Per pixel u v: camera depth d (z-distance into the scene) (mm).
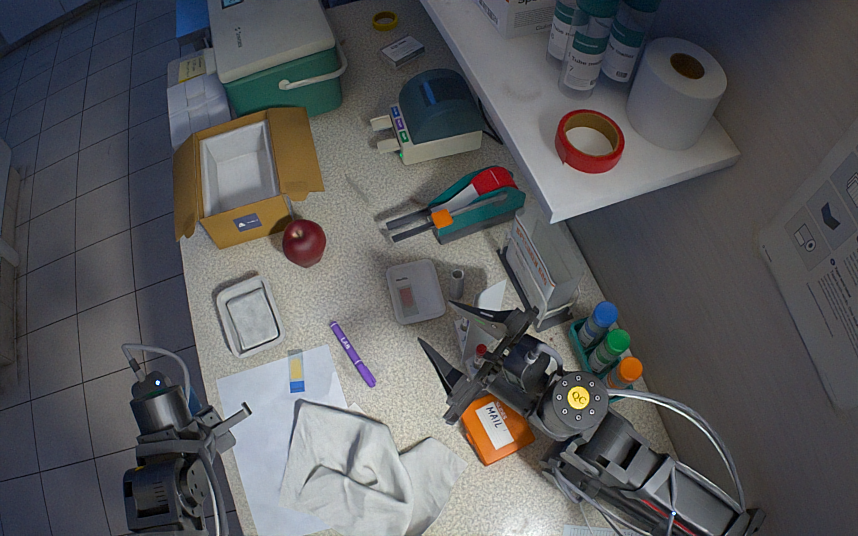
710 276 624
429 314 938
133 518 405
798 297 468
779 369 527
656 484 558
